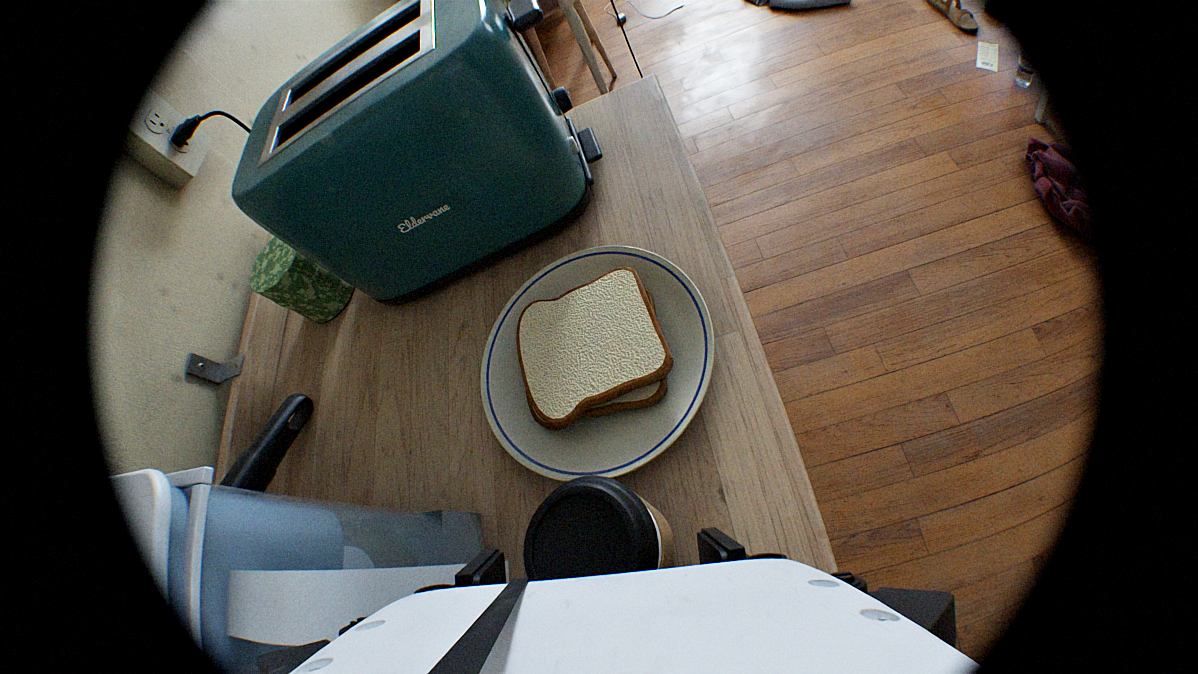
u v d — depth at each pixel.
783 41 1.601
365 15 0.981
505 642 0.058
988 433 0.903
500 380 0.361
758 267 1.271
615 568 0.188
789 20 1.639
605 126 0.459
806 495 0.263
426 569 0.191
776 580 0.078
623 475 0.308
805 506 0.261
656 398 0.303
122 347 0.363
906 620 0.055
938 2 1.402
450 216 0.362
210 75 0.532
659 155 0.416
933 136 1.231
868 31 1.480
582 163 0.422
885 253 1.153
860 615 0.057
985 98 1.213
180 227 0.457
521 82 0.299
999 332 0.972
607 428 0.318
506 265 0.429
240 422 0.431
